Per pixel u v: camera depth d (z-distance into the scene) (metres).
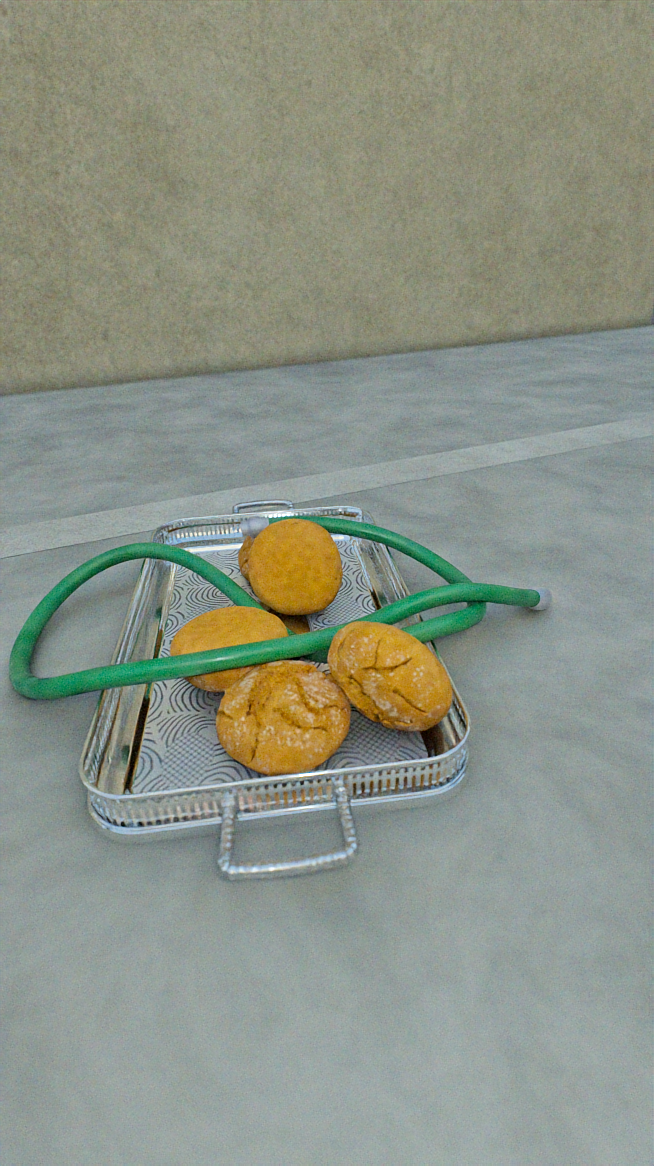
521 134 1.796
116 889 0.345
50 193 1.427
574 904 0.329
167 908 0.334
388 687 0.383
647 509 0.792
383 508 0.826
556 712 0.461
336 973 0.302
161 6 1.353
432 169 1.742
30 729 0.464
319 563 0.553
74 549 0.744
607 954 0.306
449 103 1.679
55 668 0.531
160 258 1.577
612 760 0.417
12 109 1.335
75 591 0.651
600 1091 0.258
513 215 1.904
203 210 1.565
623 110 1.887
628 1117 0.250
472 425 1.179
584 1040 0.274
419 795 0.385
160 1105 0.258
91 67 1.354
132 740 0.438
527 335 2.134
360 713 0.462
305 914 0.328
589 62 1.778
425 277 1.885
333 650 0.419
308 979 0.300
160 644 0.551
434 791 0.386
